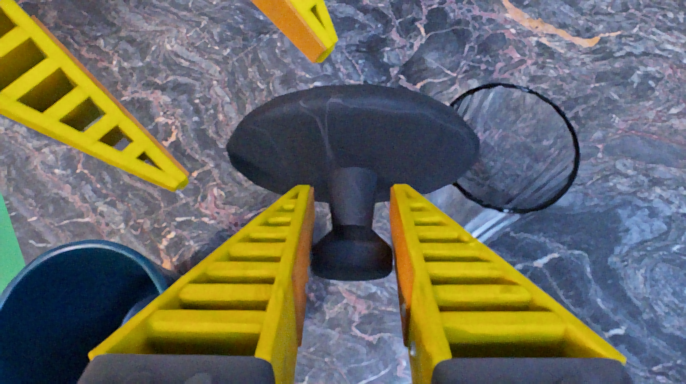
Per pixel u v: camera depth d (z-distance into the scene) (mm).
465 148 124
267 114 111
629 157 307
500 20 347
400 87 329
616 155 308
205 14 354
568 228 292
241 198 304
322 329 275
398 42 342
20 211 304
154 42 347
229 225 298
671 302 275
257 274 98
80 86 103
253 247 107
